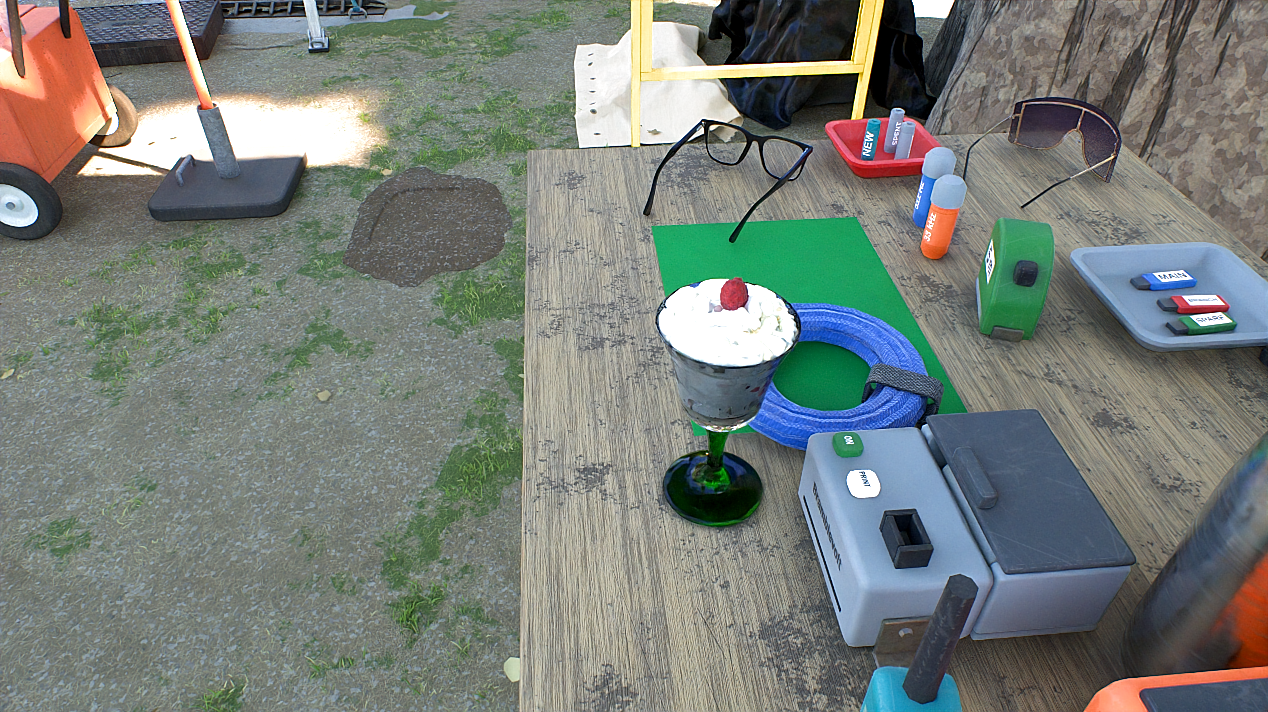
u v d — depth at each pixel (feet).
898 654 1.572
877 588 1.463
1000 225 2.303
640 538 1.789
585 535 1.795
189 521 5.134
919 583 1.470
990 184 3.001
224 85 10.346
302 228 7.768
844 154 3.003
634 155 3.166
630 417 2.074
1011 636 1.597
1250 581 1.251
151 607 4.670
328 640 4.517
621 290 2.490
